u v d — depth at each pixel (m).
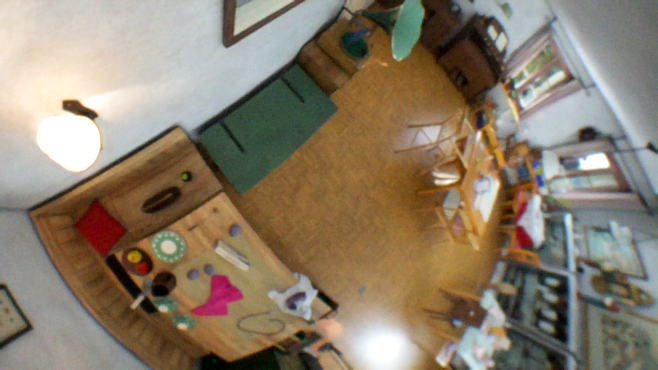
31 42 0.330
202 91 1.062
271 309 0.654
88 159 0.406
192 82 0.915
